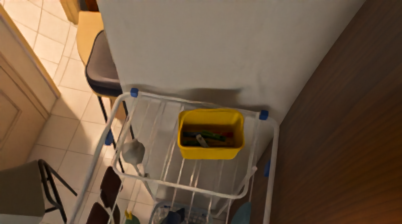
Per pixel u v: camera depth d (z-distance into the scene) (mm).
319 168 434
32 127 1729
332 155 401
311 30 549
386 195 280
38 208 1102
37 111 1749
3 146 1540
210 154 608
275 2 521
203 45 597
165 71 686
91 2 2077
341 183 357
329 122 442
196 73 669
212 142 647
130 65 695
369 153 323
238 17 542
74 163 1728
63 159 1740
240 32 560
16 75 1578
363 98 378
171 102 723
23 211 1142
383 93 349
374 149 318
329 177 393
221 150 586
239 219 633
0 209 1149
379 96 352
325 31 551
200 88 713
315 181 438
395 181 278
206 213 1335
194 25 567
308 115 545
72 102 1914
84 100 1920
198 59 631
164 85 733
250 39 568
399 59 358
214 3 533
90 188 1661
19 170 1172
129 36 624
